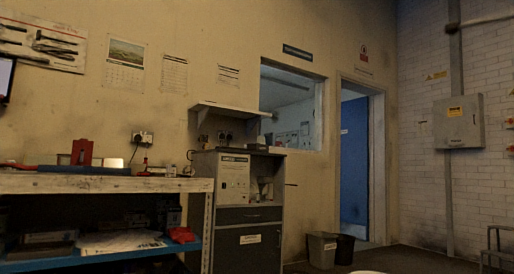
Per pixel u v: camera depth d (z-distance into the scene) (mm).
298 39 2877
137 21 2009
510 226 2716
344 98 4666
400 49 3876
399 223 3662
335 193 3016
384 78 3695
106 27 1895
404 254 3114
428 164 3421
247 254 1783
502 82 2869
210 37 2322
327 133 3050
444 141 3168
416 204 3502
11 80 1553
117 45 1924
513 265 2672
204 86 2263
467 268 2711
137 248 1347
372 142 3737
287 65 2800
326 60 3091
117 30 1932
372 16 3639
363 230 3690
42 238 1320
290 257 2632
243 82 2472
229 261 1711
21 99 1623
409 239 3538
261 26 2624
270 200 1913
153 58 2054
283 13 2787
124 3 1968
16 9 1638
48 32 1705
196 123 2204
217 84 2329
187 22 2219
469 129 2969
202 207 1837
